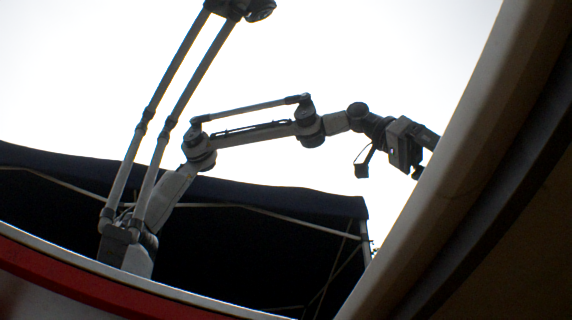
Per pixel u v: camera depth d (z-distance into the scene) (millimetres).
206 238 3688
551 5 195
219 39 643
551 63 221
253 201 2497
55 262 410
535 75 228
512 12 222
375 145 746
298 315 3846
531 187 249
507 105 244
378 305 412
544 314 473
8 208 2953
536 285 408
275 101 835
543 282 405
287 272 3414
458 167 286
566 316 492
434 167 315
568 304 461
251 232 3283
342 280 2864
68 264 422
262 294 3838
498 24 239
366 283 421
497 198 272
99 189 2832
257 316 495
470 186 293
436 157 314
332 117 796
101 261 555
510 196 257
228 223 3355
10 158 2326
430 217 321
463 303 421
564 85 210
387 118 737
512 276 388
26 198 3004
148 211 762
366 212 2602
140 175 2484
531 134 241
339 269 2901
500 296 418
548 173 241
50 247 417
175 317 443
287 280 3506
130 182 2439
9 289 488
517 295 420
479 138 266
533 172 240
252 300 3922
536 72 226
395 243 367
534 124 239
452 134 292
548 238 345
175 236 4121
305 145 821
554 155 230
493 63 244
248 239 3344
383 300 405
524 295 423
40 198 3091
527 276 391
